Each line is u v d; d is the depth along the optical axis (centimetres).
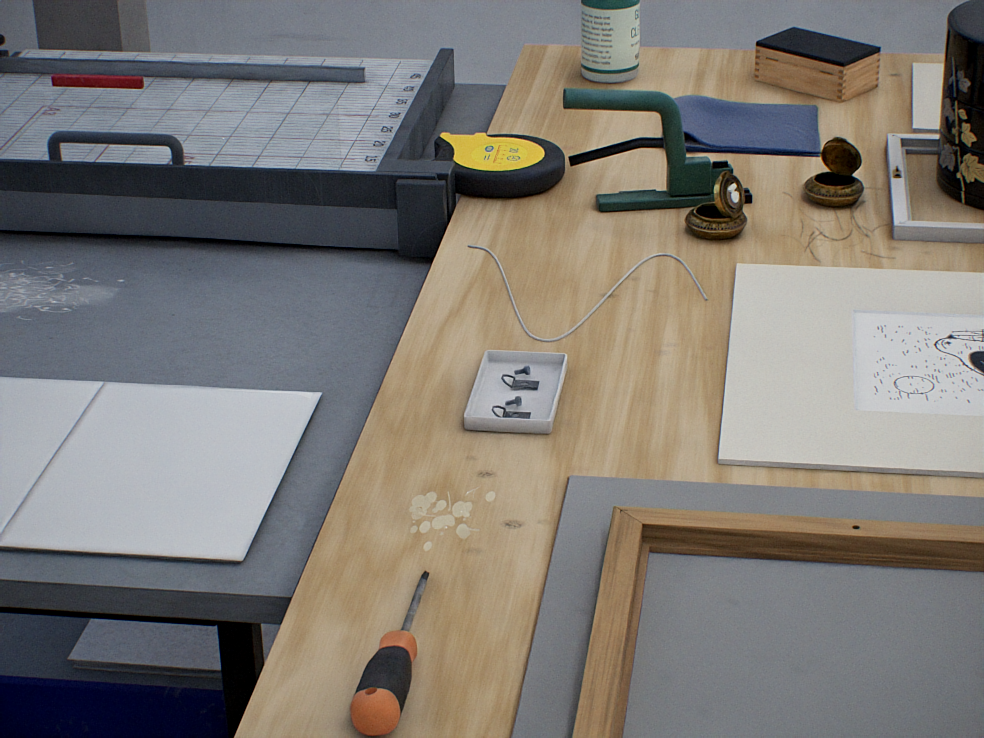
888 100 249.2
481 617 151.0
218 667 256.4
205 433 186.5
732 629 147.7
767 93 252.3
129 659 258.4
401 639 144.4
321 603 153.1
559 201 222.5
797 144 235.0
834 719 138.0
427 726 139.3
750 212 218.7
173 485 178.2
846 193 218.0
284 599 163.3
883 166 229.8
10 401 192.9
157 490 177.5
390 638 144.7
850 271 203.3
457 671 145.0
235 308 211.6
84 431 187.4
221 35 435.4
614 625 144.5
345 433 187.1
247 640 171.8
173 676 257.7
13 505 175.7
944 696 140.1
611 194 220.8
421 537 161.1
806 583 152.9
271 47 435.0
